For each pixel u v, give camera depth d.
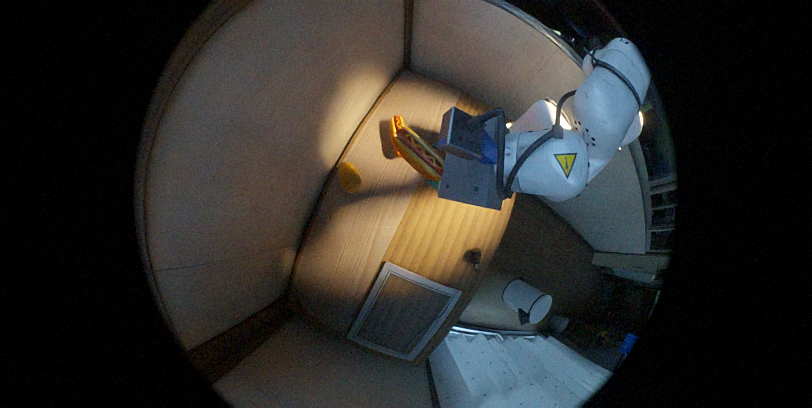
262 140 0.207
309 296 0.455
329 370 0.291
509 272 1.119
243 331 0.175
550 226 1.175
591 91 0.052
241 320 0.188
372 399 0.220
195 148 0.070
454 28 0.349
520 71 0.378
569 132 0.090
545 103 0.219
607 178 0.380
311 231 0.489
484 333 0.972
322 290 0.462
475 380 0.364
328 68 0.263
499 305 1.075
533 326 1.016
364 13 0.210
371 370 0.377
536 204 1.201
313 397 0.135
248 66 0.097
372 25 0.267
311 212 0.508
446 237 0.497
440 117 0.551
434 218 0.505
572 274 1.095
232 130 0.132
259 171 0.229
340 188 0.510
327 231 0.491
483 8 0.217
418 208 0.508
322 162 0.453
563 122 0.207
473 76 0.538
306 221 0.495
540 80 0.350
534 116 0.253
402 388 0.312
